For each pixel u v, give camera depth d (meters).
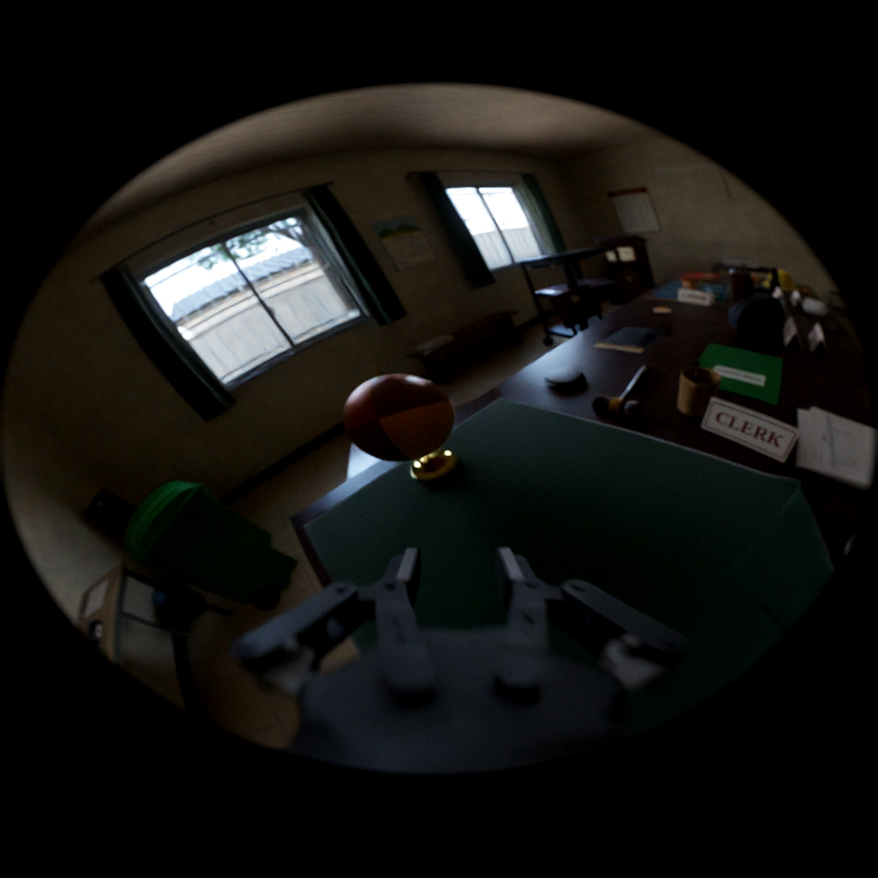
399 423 0.444
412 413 0.448
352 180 1.602
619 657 0.052
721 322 0.724
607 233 3.242
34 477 0.717
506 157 2.115
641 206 2.415
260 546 1.217
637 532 0.340
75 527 0.875
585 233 3.365
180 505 0.906
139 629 0.739
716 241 2.058
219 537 1.040
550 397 0.709
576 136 1.504
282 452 2.349
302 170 1.339
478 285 2.724
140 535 0.735
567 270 1.760
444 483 0.579
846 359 0.302
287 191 1.407
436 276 2.481
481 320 2.847
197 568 0.872
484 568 0.387
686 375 0.468
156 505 0.875
